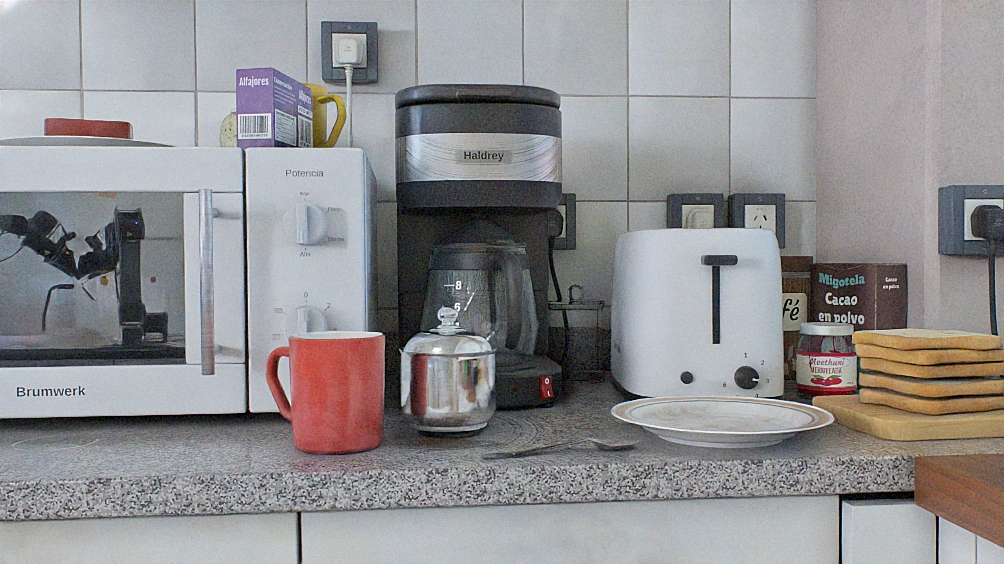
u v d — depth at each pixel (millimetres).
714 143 1338
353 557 725
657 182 1331
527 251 1131
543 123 979
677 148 1332
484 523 735
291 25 1274
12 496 681
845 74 1261
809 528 761
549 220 1251
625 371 1011
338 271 891
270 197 883
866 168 1206
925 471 730
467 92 941
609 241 1326
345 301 892
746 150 1342
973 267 1066
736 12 1335
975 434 813
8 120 1242
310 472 704
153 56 1258
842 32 1269
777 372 956
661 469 728
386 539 727
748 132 1342
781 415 866
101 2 1249
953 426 809
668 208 1314
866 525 748
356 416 763
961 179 1062
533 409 984
